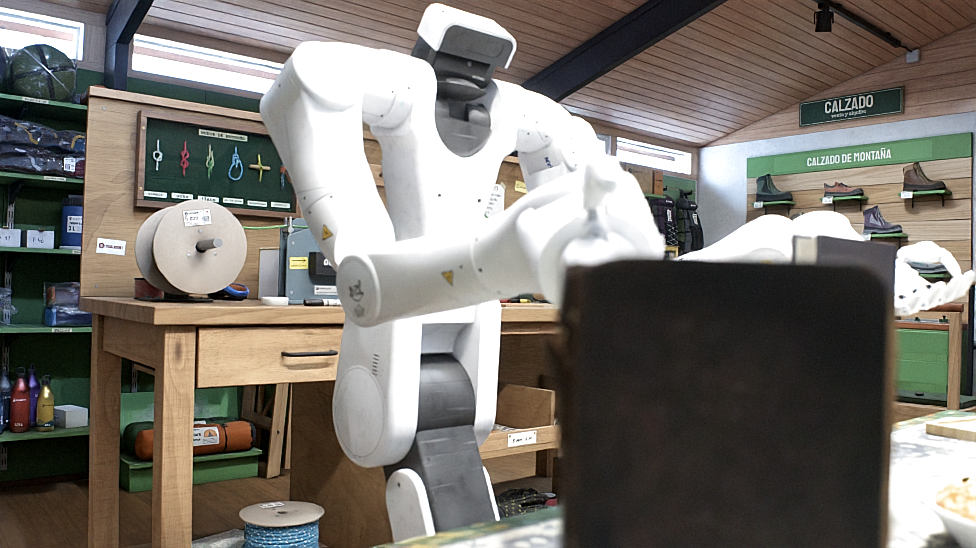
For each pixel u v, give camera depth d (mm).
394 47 4312
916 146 5225
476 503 1077
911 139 5252
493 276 713
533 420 2368
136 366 1946
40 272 3423
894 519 640
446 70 1082
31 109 3243
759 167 6163
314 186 891
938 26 4958
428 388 1085
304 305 1816
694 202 6424
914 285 924
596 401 238
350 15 3936
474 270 721
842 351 245
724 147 6452
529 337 2709
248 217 2356
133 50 3690
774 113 6103
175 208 1732
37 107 3203
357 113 936
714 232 6505
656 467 240
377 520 1987
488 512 1084
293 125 901
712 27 4593
